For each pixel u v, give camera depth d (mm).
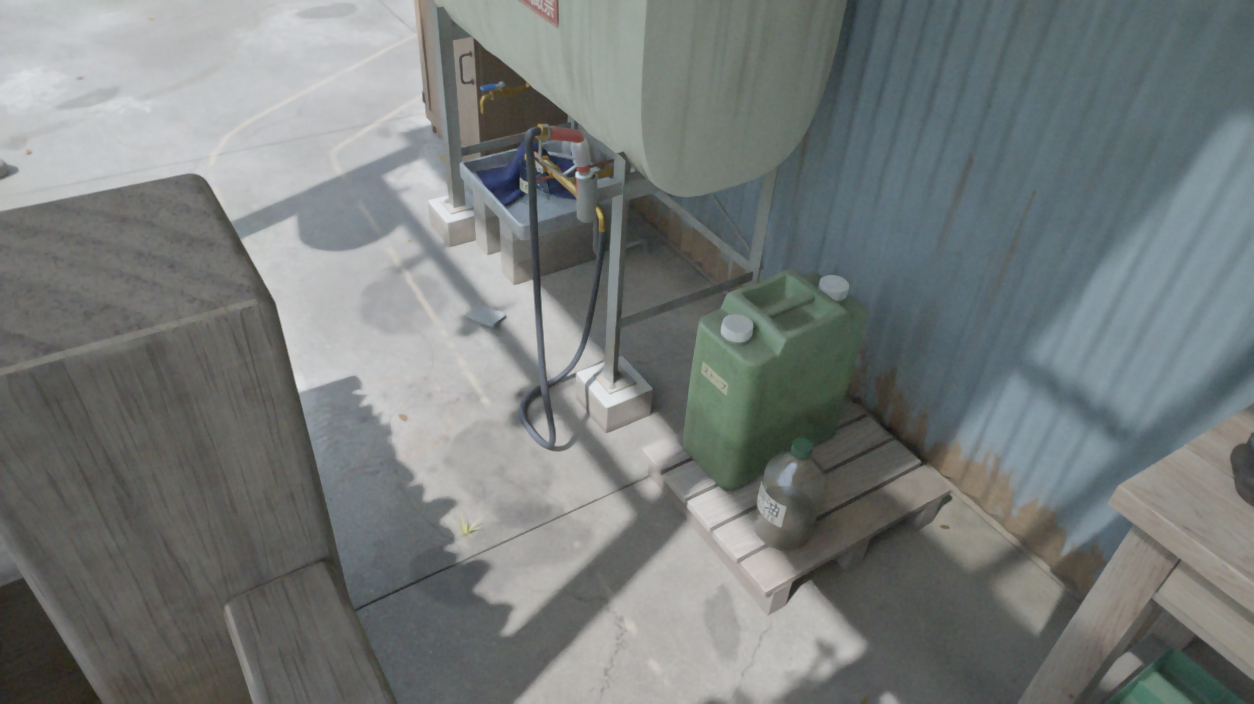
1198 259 1494
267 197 2985
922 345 2096
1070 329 1735
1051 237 1716
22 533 134
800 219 2317
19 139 3179
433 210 2829
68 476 132
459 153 2706
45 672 170
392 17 4246
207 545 154
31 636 175
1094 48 1536
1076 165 1622
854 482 2010
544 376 2020
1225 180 1432
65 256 138
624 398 2196
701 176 1878
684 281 2746
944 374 2069
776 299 1903
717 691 1723
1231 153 1417
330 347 2427
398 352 2425
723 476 1941
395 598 1843
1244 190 1408
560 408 2292
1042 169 1684
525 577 1896
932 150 1893
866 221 2126
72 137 3213
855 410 2190
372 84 3685
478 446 2176
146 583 152
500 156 2717
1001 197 1782
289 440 150
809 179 2242
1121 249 1605
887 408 2248
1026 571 1979
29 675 169
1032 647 1836
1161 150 1488
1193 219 1495
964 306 1954
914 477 2031
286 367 142
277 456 151
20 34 3845
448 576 1889
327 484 2063
